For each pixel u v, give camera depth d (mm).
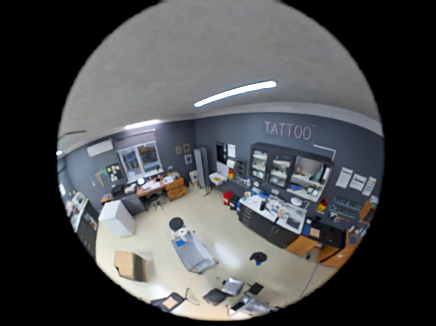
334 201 740
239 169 2223
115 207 1228
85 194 881
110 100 339
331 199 792
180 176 2930
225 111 2112
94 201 1166
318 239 642
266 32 116
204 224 2092
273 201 1646
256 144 1539
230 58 303
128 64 158
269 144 1521
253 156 1590
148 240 1367
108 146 1511
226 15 70
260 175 1626
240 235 1751
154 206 2493
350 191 503
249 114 1720
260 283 603
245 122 1846
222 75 489
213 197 3082
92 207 1004
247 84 623
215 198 3034
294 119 1130
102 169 1504
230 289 477
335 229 573
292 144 1261
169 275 723
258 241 1528
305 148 1106
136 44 88
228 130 2269
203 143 3343
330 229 650
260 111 1517
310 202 1044
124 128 1865
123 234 1118
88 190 1019
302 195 1023
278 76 417
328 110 660
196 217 2299
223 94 865
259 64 330
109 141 1564
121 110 657
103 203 1305
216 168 3116
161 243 1404
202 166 2877
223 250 1422
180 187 2930
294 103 978
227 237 1730
